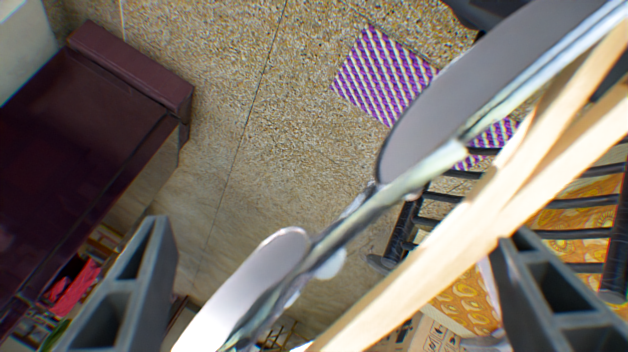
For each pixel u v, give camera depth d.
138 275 0.082
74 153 2.191
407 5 1.452
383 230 2.635
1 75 2.298
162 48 2.309
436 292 0.091
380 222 2.665
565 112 0.085
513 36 0.077
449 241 0.083
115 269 0.083
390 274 0.088
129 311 0.076
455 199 0.719
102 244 2.378
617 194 0.561
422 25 1.484
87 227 2.105
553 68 0.064
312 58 1.849
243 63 2.090
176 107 2.382
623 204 0.543
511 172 0.083
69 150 2.190
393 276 0.086
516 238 0.089
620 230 0.529
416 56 1.585
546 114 0.085
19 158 2.123
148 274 0.082
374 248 2.586
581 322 0.071
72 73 2.309
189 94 2.438
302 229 0.095
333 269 0.098
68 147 2.193
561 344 0.068
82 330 0.074
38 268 2.011
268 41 1.893
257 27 1.858
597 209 1.292
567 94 0.086
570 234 0.580
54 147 2.177
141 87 2.380
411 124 0.087
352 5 1.552
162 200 4.370
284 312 5.658
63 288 2.137
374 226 2.740
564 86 0.087
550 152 0.086
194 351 0.086
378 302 0.085
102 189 2.178
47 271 2.009
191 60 2.270
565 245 1.374
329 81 1.910
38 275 1.996
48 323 2.318
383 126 1.974
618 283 0.503
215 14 1.917
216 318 0.089
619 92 0.082
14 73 2.377
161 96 2.378
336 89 1.916
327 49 1.770
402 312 0.093
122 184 2.202
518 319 0.079
